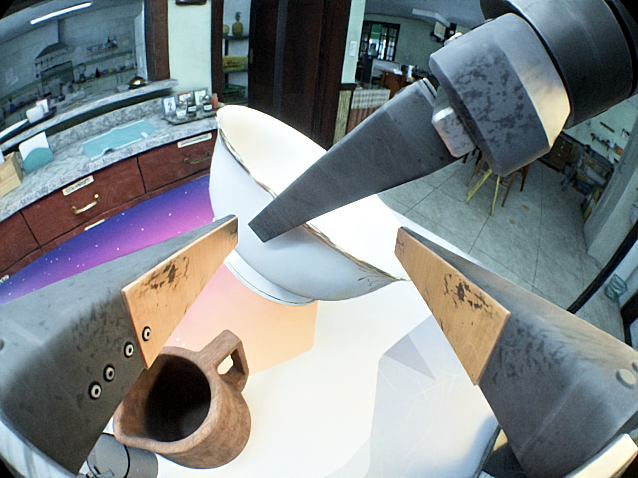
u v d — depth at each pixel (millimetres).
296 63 1845
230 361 381
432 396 358
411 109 65
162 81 916
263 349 405
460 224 2060
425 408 343
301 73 1866
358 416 334
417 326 462
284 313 462
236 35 2073
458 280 66
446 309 71
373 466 275
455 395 357
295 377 375
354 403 349
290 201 124
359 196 98
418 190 2408
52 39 2274
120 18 3226
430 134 66
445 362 405
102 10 2809
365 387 370
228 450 210
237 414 235
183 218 631
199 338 403
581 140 3743
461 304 63
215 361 220
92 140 756
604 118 3063
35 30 1919
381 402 352
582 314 1364
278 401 343
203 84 1118
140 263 54
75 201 631
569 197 3169
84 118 768
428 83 93
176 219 626
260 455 278
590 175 2846
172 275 63
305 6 1504
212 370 213
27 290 378
